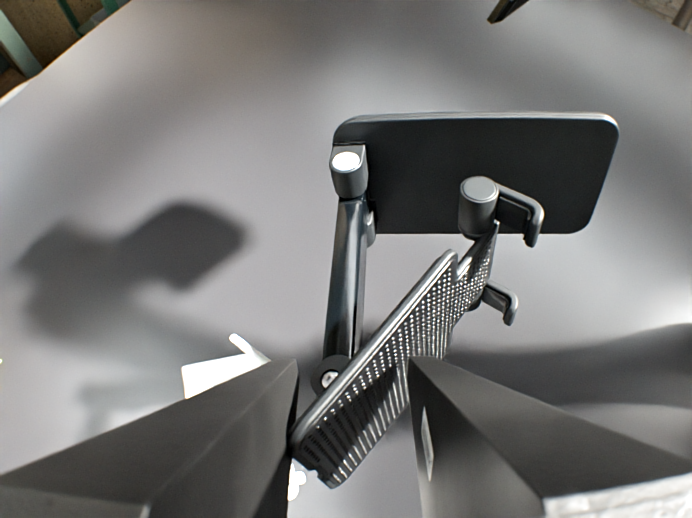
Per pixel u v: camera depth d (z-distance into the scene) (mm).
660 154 477
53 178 496
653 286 407
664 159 474
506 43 562
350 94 526
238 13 612
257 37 583
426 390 95
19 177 501
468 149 174
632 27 585
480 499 51
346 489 345
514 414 60
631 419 355
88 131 525
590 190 181
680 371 369
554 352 385
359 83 534
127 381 389
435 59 549
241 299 420
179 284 429
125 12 640
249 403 71
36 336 410
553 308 403
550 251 428
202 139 506
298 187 471
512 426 54
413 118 166
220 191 473
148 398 382
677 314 393
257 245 443
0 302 428
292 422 115
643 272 414
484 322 401
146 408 378
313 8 607
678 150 479
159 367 394
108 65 581
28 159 513
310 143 495
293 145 495
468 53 553
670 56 557
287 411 108
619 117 502
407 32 575
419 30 576
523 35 570
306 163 484
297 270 430
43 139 527
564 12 596
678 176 463
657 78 535
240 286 425
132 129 521
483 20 585
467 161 179
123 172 492
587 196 184
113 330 410
